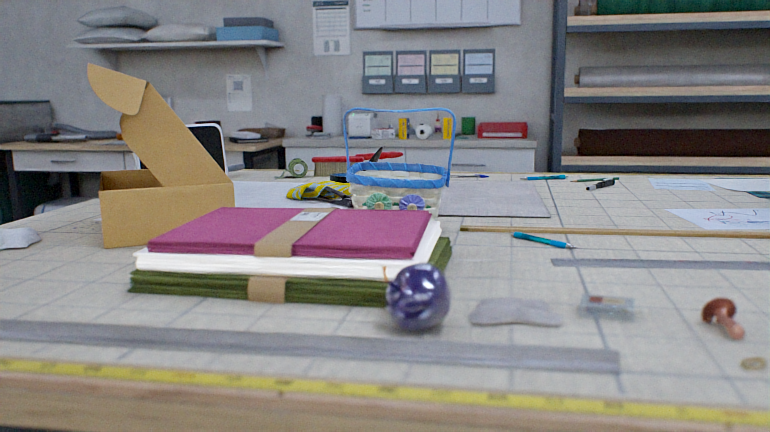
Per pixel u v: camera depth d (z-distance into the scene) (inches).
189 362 26.66
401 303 28.68
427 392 23.83
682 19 119.90
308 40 150.91
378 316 31.71
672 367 25.68
